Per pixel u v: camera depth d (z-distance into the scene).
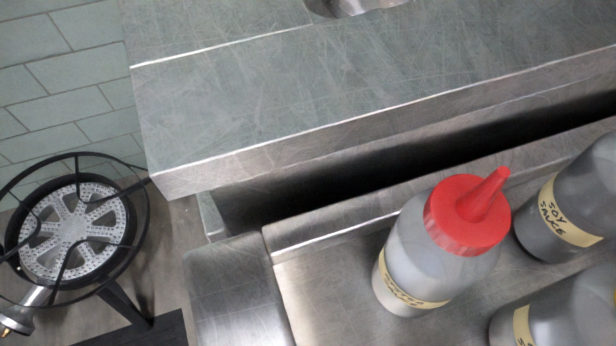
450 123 0.347
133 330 1.069
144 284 1.127
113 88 0.964
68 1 0.756
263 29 0.330
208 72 0.309
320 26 0.332
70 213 1.021
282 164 0.311
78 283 0.934
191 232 1.198
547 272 0.355
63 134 1.037
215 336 0.306
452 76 0.309
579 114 0.429
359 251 0.362
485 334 0.331
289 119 0.290
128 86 0.974
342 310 0.339
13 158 1.050
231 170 0.294
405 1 0.695
